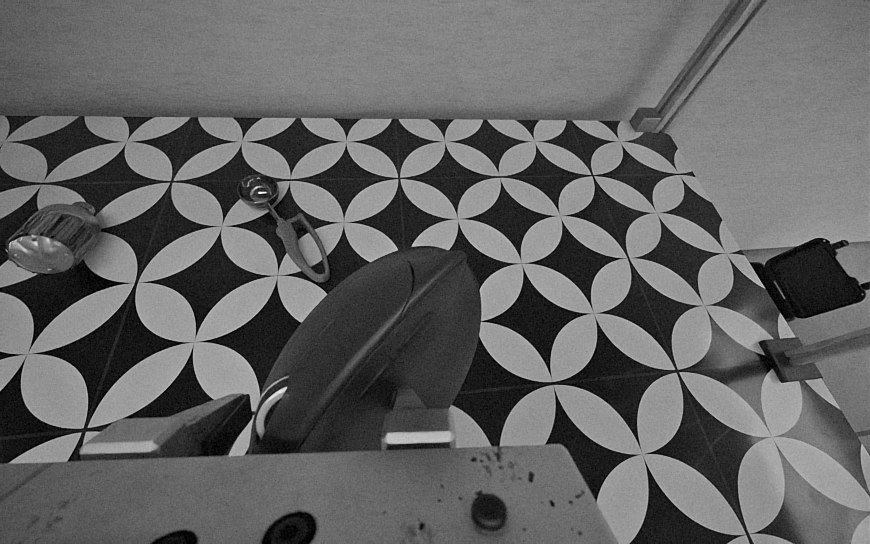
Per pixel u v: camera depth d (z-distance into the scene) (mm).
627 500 408
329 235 549
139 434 84
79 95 640
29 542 56
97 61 595
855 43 757
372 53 643
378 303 97
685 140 949
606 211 630
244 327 466
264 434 103
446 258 97
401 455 74
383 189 606
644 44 697
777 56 760
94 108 664
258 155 618
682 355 505
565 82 747
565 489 65
